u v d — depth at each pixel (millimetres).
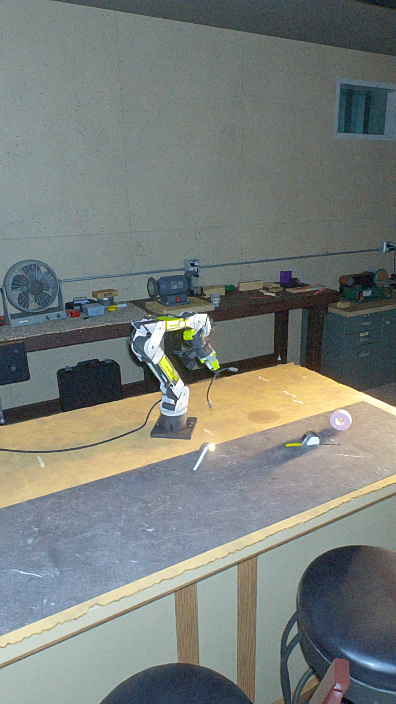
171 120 3253
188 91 3255
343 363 3921
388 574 1248
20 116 2814
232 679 1445
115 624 1161
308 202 4000
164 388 1625
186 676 1100
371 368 4105
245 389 1998
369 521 1568
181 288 3088
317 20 3137
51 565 1063
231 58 3338
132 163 3205
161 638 1250
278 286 3825
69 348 3344
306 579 1246
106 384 3262
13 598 977
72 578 1026
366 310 3841
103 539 1140
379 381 4322
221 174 3544
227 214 3660
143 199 3309
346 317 3801
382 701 1034
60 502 1281
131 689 1074
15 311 3101
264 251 3920
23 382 3253
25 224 2988
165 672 1112
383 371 4194
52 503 1278
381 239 4533
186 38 3153
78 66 2890
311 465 1430
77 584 1009
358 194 4242
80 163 3046
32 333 2636
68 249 3156
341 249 4322
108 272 3328
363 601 1168
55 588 1000
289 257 4044
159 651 1260
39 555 1093
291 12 2988
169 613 1239
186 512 1231
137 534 1154
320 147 3907
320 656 1112
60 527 1184
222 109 3409
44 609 950
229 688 1075
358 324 3876
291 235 4008
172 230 3477
